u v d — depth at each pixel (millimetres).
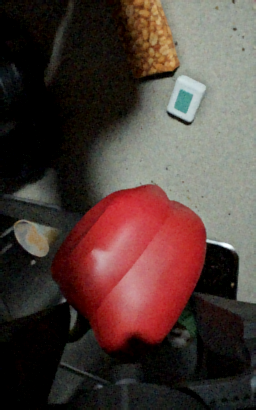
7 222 717
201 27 319
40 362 169
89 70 392
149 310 191
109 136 425
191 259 201
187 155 394
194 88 339
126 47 345
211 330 182
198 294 207
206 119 364
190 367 733
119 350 194
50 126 434
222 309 164
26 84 392
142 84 374
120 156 433
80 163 465
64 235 850
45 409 140
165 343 726
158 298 192
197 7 312
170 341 730
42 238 708
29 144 424
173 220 205
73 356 786
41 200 534
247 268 433
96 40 371
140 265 195
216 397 132
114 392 115
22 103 398
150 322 191
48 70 415
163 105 376
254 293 448
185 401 116
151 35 328
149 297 191
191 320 669
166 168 414
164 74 359
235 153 368
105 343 196
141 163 425
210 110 357
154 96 376
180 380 714
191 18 319
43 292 846
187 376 719
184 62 344
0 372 144
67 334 207
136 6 320
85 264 193
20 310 793
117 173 447
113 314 192
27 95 396
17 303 781
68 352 795
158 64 340
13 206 566
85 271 193
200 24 318
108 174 454
